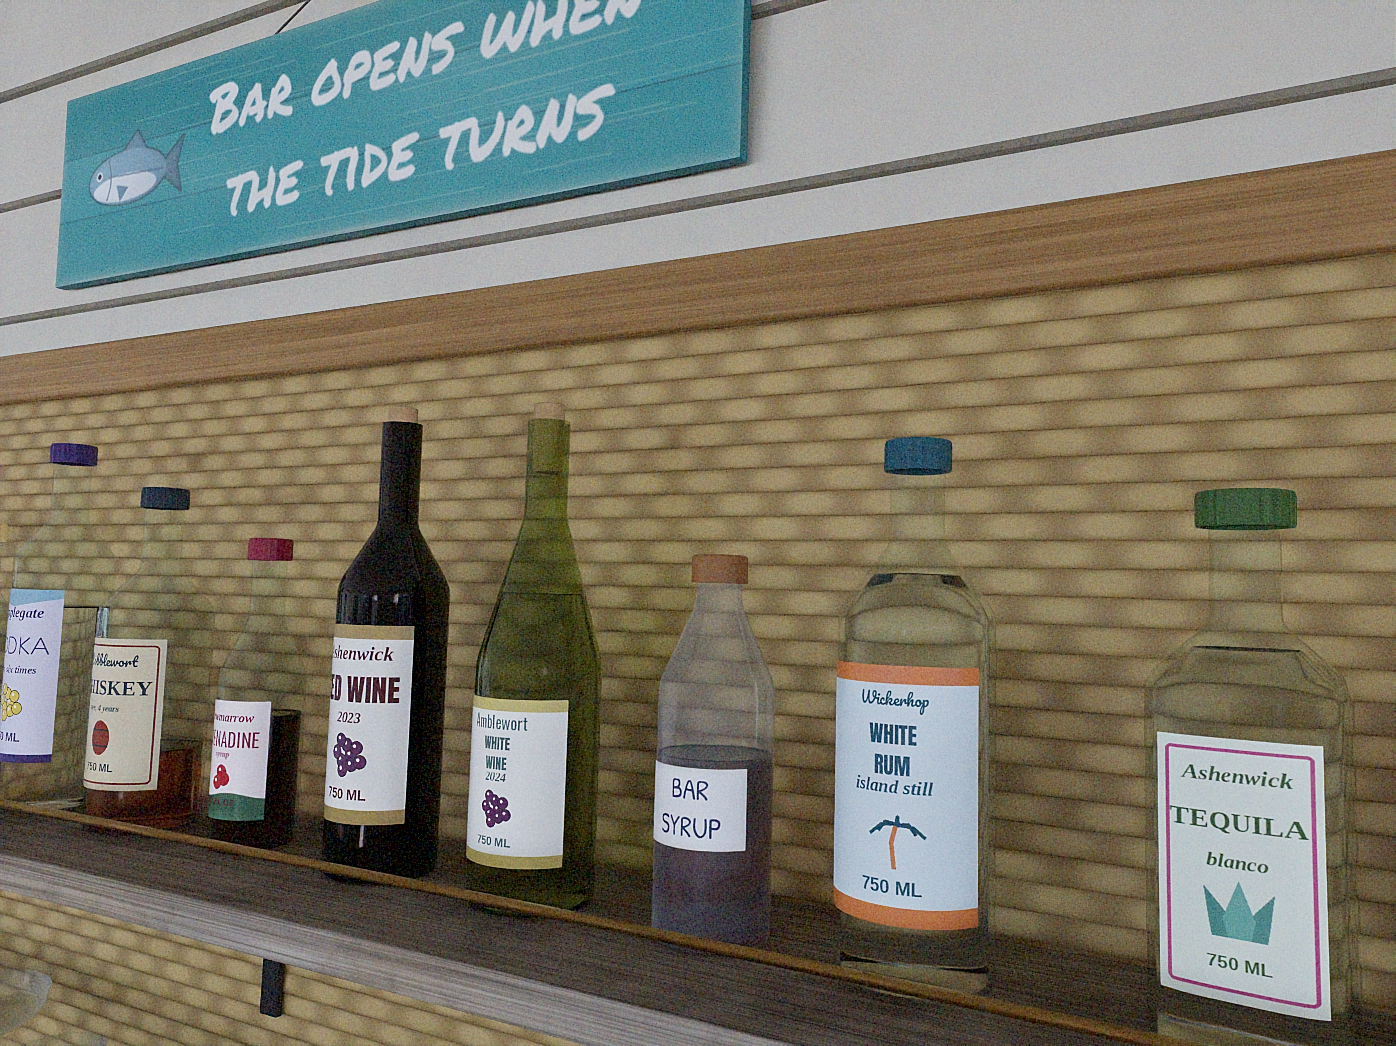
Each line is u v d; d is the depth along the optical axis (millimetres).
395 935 586
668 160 767
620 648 750
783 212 748
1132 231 595
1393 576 534
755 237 756
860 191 722
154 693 808
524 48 841
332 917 615
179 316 1064
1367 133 580
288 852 761
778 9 758
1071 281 610
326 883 684
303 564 911
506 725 626
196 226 1022
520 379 813
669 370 749
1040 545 617
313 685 893
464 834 804
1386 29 575
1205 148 619
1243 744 440
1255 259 565
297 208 955
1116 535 598
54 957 1029
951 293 642
